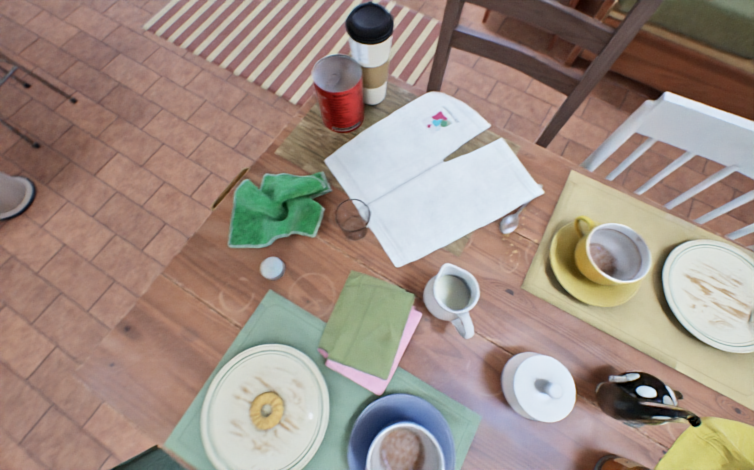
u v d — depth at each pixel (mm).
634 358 520
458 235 582
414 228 586
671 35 1367
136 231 1381
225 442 465
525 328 534
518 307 545
